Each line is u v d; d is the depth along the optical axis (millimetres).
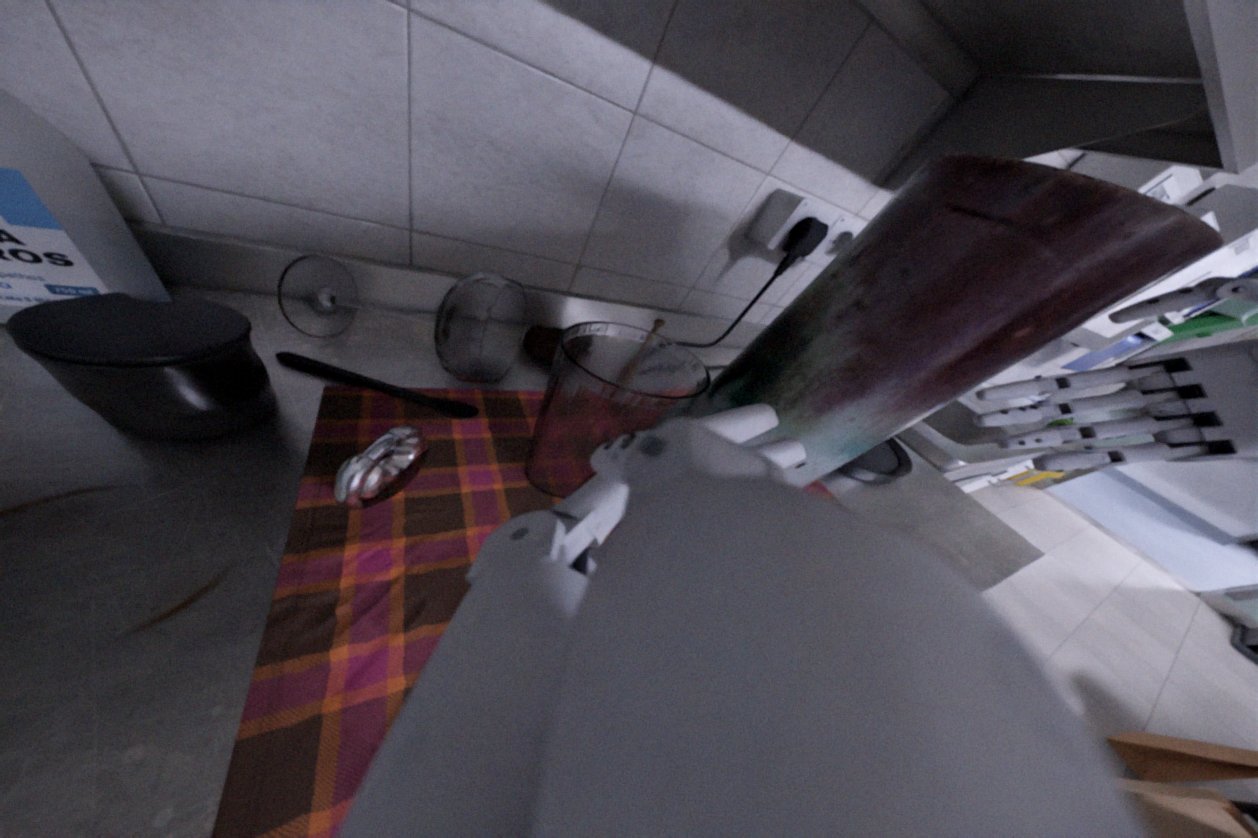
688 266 509
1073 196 126
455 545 229
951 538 411
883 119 411
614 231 433
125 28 227
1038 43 319
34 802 120
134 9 222
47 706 135
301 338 332
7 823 116
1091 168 531
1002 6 295
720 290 566
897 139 436
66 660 145
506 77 294
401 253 386
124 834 121
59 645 148
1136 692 1429
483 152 332
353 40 256
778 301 628
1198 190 701
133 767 131
